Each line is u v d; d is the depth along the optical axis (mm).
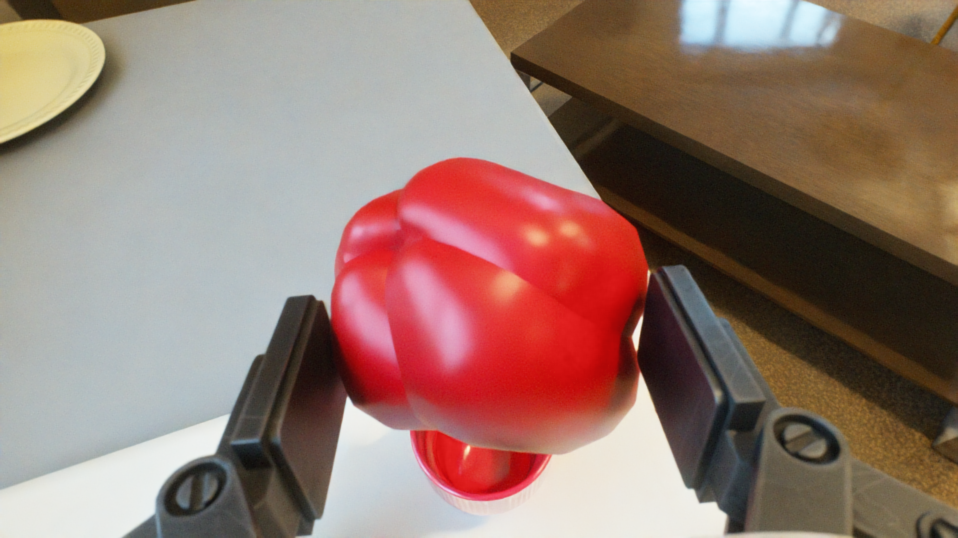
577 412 107
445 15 705
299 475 94
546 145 552
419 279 94
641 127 1046
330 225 499
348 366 108
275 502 88
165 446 367
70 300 460
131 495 349
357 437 365
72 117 607
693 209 1248
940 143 951
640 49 1150
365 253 107
